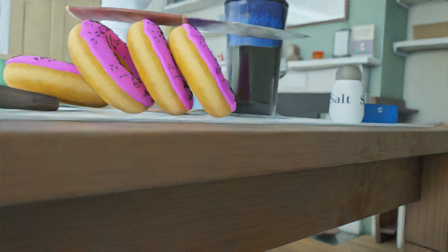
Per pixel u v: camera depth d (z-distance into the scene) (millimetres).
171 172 194
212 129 223
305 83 2826
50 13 3608
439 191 600
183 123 295
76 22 3780
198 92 365
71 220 230
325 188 423
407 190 582
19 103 279
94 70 338
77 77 359
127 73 356
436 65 2581
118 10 395
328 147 294
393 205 550
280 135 253
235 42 508
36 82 350
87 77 342
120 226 253
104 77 340
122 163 175
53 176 154
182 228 289
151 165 186
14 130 145
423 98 2636
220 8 4097
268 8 494
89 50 339
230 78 518
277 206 366
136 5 831
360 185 479
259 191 347
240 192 330
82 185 162
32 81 350
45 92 357
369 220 2514
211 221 309
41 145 150
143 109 382
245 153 231
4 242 206
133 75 404
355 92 502
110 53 347
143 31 363
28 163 147
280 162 254
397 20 2604
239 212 331
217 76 359
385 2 2467
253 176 341
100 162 167
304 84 2832
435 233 603
